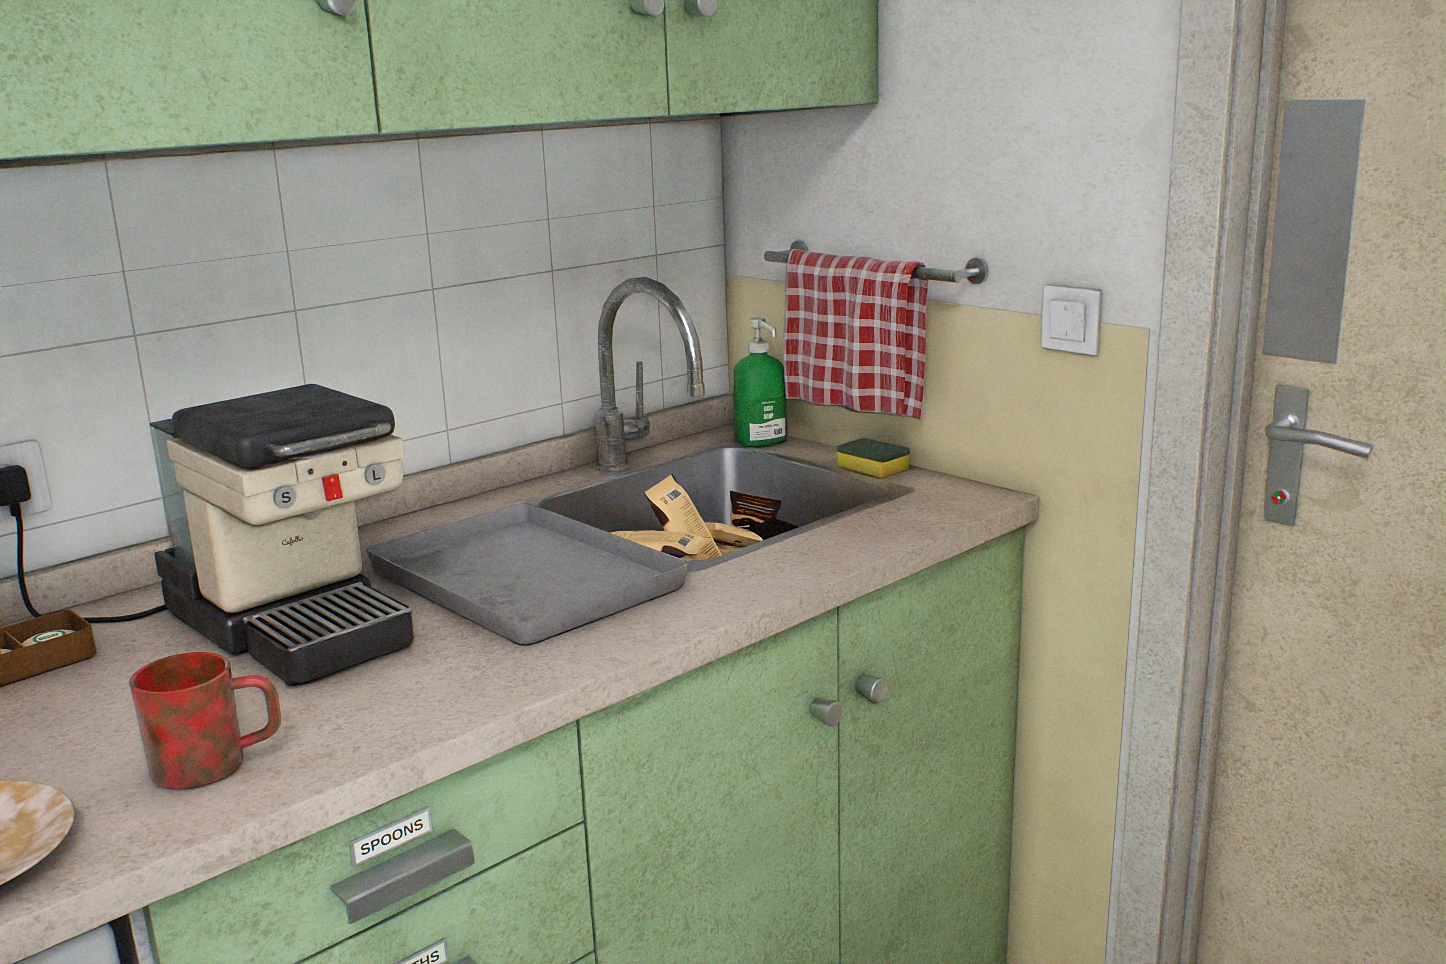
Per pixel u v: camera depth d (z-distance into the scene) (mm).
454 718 1211
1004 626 1820
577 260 1918
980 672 1801
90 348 1472
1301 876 1709
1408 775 1571
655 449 2058
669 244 2034
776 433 2051
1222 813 1776
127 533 1543
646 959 1443
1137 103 1540
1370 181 1443
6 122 1079
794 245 1997
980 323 1782
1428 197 1403
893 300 1784
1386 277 1455
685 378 2116
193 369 1558
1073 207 1636
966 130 1725
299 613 1385
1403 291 1445
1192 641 1658
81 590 1505
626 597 1436
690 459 2010
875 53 1792
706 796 1457
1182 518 1613
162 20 1147
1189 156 1496
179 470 1327
